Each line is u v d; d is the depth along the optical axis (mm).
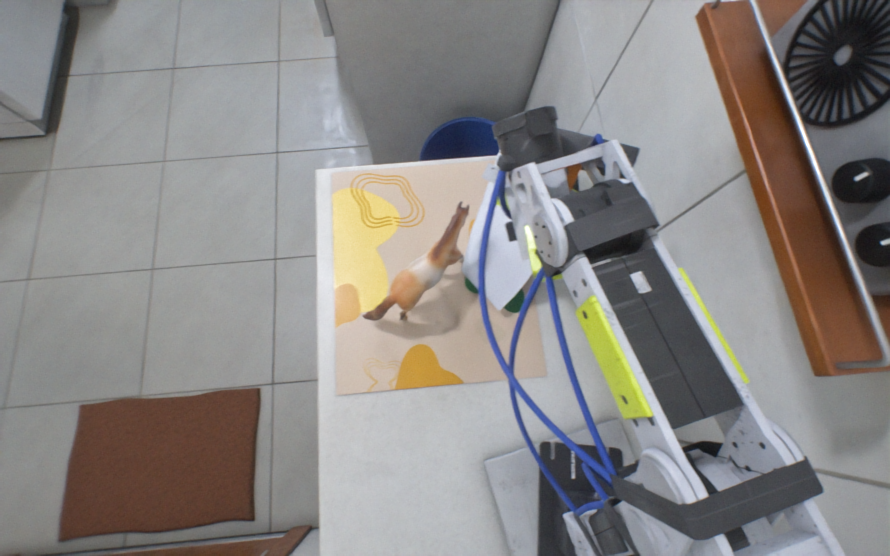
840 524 375
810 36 276
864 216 254
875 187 236
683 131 546
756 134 297
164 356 1448
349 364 708
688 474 242
